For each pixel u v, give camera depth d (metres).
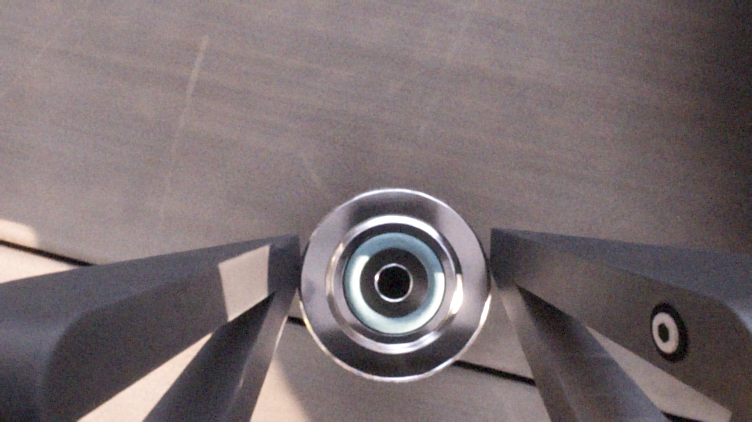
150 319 0.059
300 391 0.136
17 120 0.147
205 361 0.090
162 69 0.147
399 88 0.145
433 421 0.134
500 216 0.140
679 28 0.145
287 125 0.144
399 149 0.143
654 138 0.141
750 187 0.139
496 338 0.136
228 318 0.081
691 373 0.050
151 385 0.137
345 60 0.146
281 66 0.147
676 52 0.144
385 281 0.139
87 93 0.147
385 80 0.145
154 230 0.142
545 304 0.098
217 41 0.148
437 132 0.143
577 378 0.084
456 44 0.146
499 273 0.113
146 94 0.147
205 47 0.148
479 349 0.136
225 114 0.145
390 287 0.138
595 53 0.145
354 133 0.144
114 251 0.141
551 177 0.141
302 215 0.141
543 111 0.143
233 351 0.092
